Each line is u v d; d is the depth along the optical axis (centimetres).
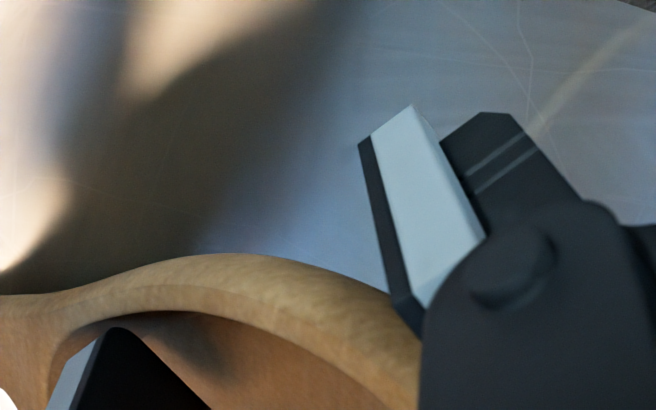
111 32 10.4
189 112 11.2
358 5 10.9
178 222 12.0
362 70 11.4
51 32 10.3
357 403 9.1
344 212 12.4
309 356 9.3
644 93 12.4
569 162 12.7
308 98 11.4
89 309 9.5
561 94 12.1
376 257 12.9
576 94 12.2
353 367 7.1
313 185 12.1
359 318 7.2
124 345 9.1
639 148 12.9
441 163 6.6
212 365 10.6
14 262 11.8
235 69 11.0
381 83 11.5
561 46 11.7
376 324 7.2
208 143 11.5
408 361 6.9
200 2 10.5
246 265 8.2
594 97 12.2
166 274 8.6
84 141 11.1
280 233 12.4
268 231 12.4
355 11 10.9
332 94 11.5
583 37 11.7
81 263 12.0
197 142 11.4
